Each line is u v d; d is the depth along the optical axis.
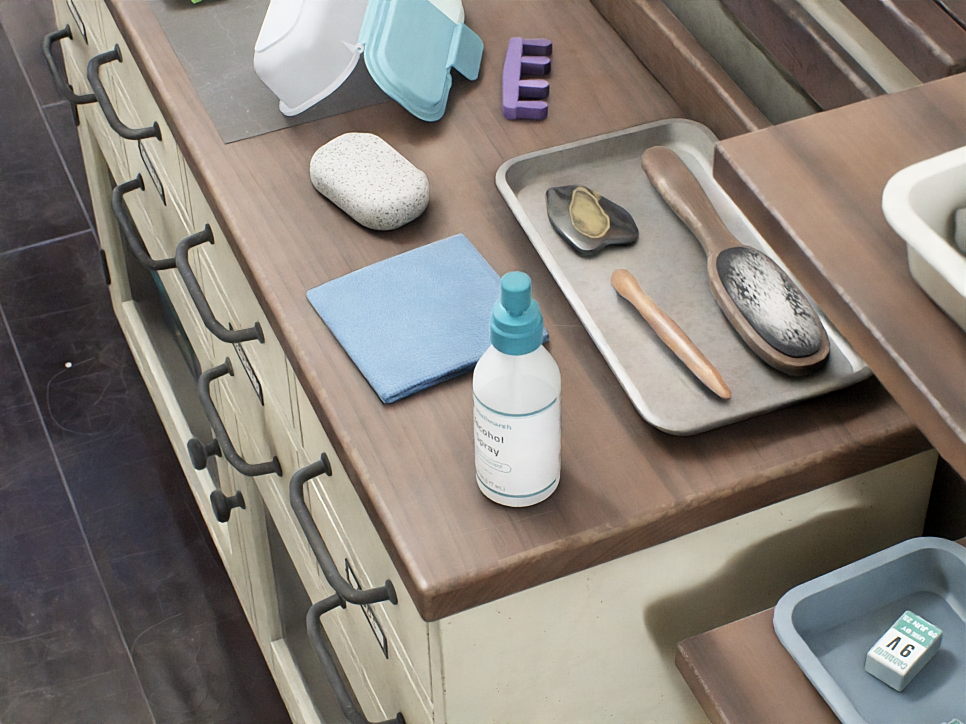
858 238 0.876
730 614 1.326
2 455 2.391
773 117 1.430
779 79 1.403
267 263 1.374
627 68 1.539
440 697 1.261
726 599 1.312
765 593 1.327
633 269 1.362
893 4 1.174
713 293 1.330
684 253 1.374
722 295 1.319
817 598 1.181
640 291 1.323
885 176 0.909
